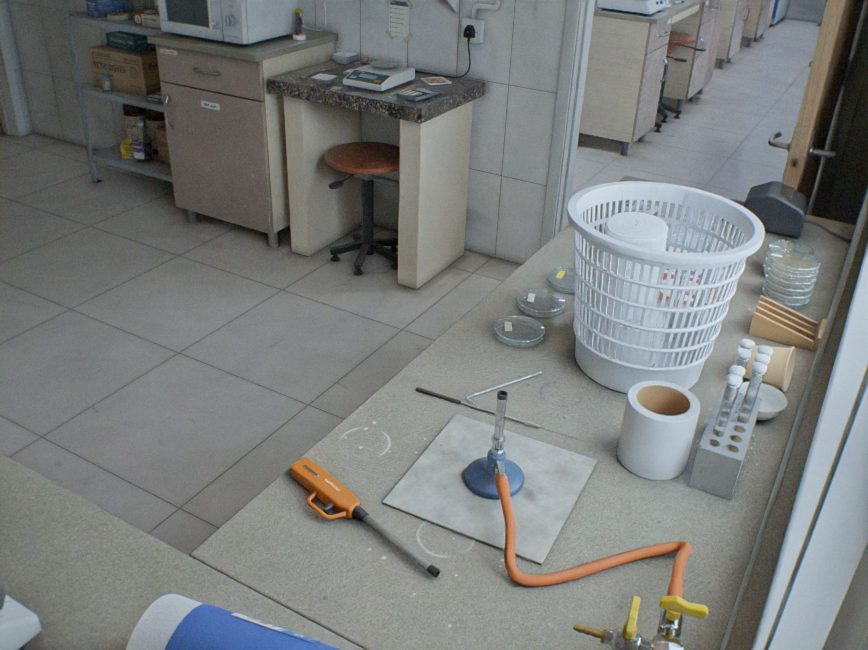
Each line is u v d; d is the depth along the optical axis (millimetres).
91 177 4556
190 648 762
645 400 1180
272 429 2669
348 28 3714
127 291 3434
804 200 1918
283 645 767
